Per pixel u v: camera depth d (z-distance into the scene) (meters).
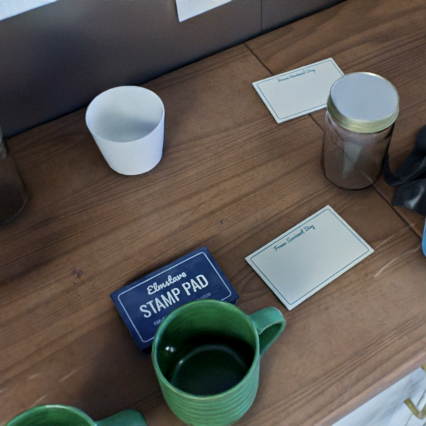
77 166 0.776
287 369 0.636
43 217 0.733
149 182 0.765
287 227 0.732
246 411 0.602
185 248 0.714
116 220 0.733
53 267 0.697
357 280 0.695
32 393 0.618
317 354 0.646
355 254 0.711
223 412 0.563
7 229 0.723
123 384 0.625
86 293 0.680
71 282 0.687
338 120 0.677
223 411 0.561
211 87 0.857
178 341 0.614
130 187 0.760
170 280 0.671
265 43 0.908
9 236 0.718
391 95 0.684
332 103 0.675
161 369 0.581
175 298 0.659
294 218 0.739
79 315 0.665
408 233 0.731
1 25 0.695
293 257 0.707
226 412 0.568
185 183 0.765
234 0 0.851
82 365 0.635
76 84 0.805
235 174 0.774
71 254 0.706
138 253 0.709
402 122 0.828
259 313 0.590
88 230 0.725
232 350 0.638
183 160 0.785
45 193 0.753
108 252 0.709
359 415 0.793
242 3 0.862
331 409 0.615
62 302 0.673
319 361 0.642
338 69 0.878
